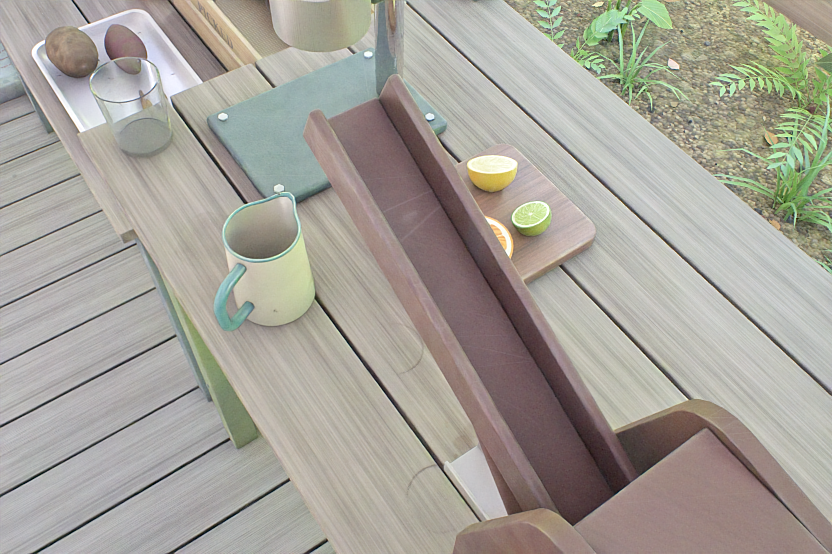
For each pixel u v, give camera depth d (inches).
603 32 100.38
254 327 31.49
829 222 81.38
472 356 17.69
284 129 36.85
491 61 41.04
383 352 30.98
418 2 43.72
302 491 27.72
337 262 33.42
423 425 29.26
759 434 29.38
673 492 14.29
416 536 26.91
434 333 16.79
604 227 34.87
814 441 29.27
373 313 32.01
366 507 27.44
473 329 17.84
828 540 13.94
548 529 13.83
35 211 77.86
